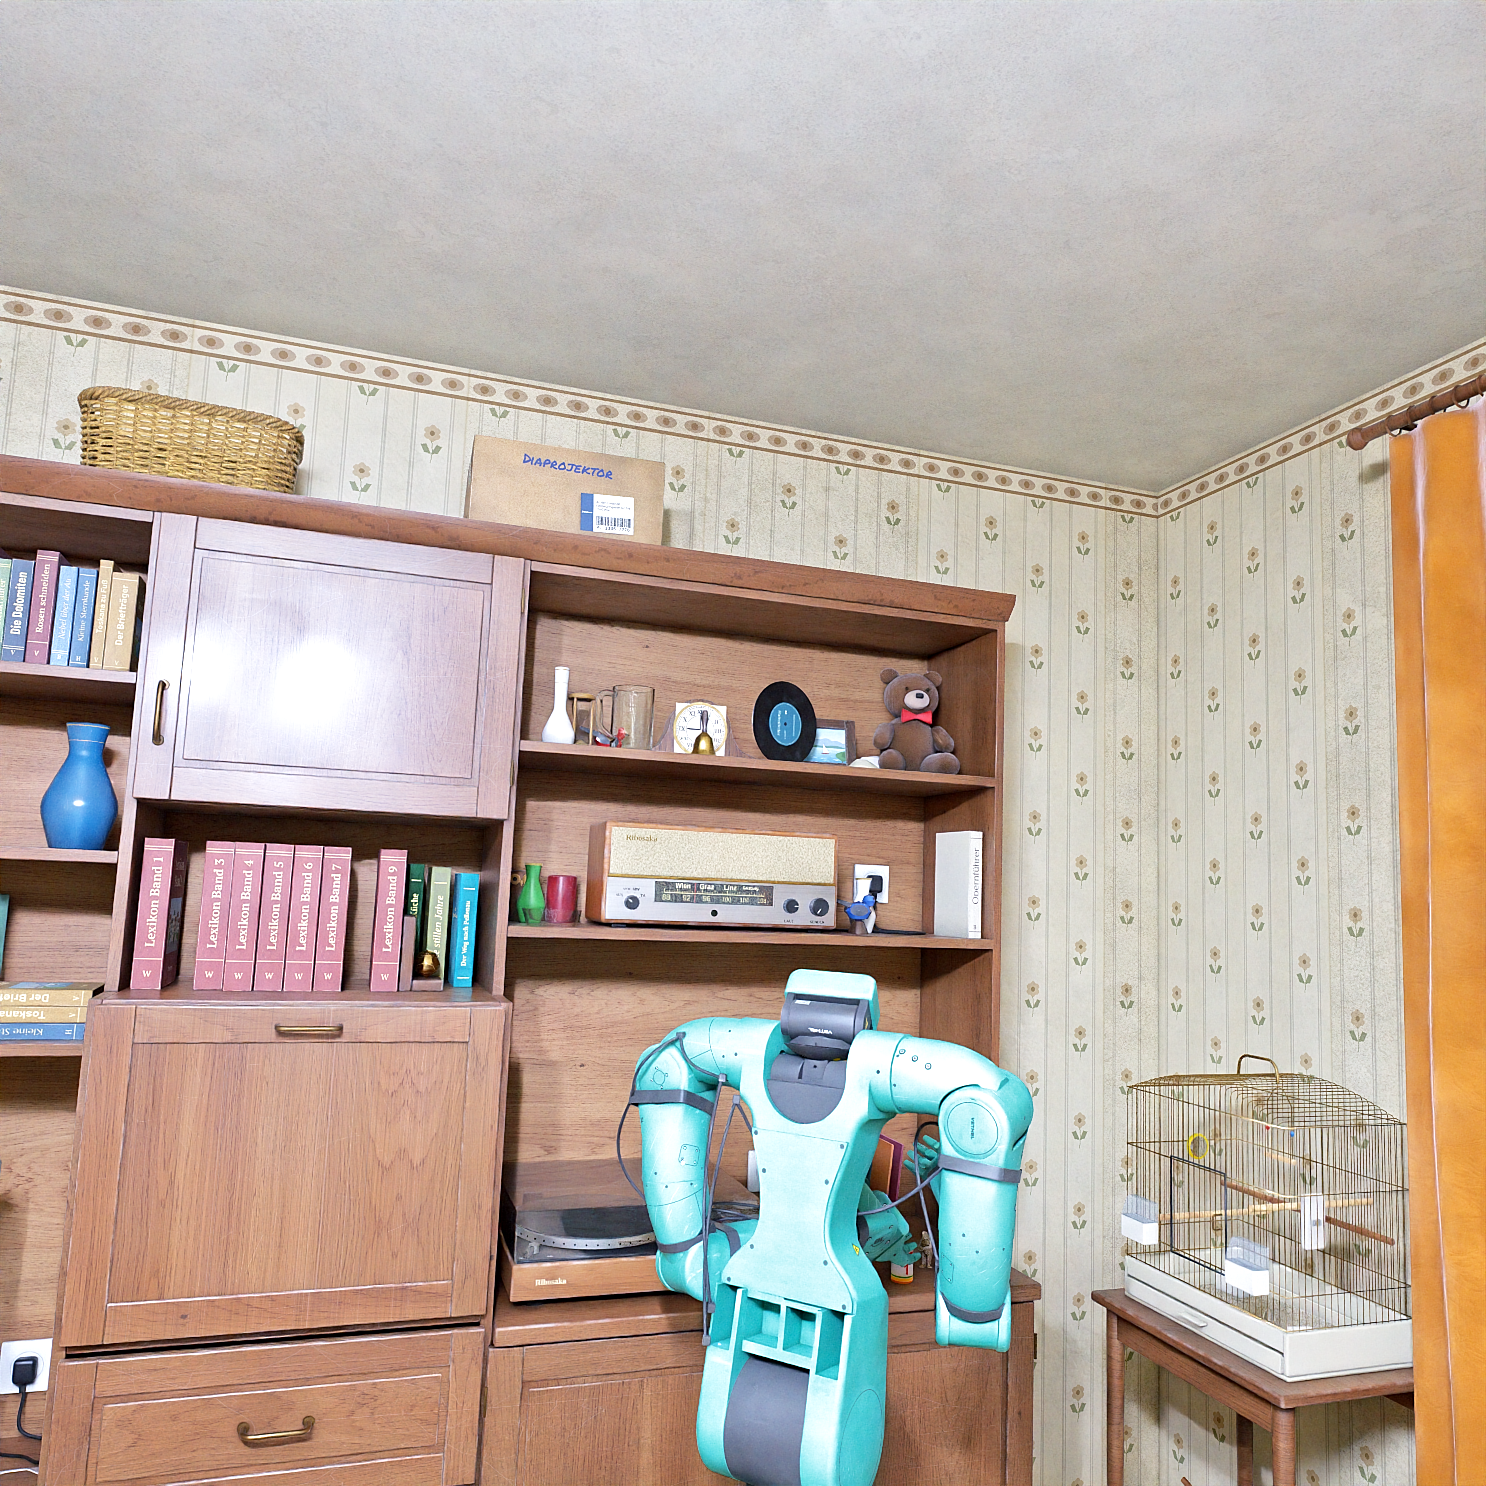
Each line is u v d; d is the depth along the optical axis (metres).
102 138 1.709
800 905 2.274
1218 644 2.730
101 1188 1.654
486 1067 1.843
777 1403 1.423
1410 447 2.027
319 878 1.952
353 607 1.964
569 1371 1.841
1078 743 2.832
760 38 1.457
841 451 2.697
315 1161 1.753
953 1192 1.415
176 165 1.768
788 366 2.358
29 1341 1.981
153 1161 1.683
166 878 1.887
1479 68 1.459
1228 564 2.719
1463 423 1.928
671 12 1.420
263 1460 1.690
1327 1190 2.315
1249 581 2.649
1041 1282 2.656
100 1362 1.634
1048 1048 2.722
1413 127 1.572
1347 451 2.408
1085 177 1.708
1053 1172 2.694
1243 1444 2.308
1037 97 1.543
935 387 2.427
